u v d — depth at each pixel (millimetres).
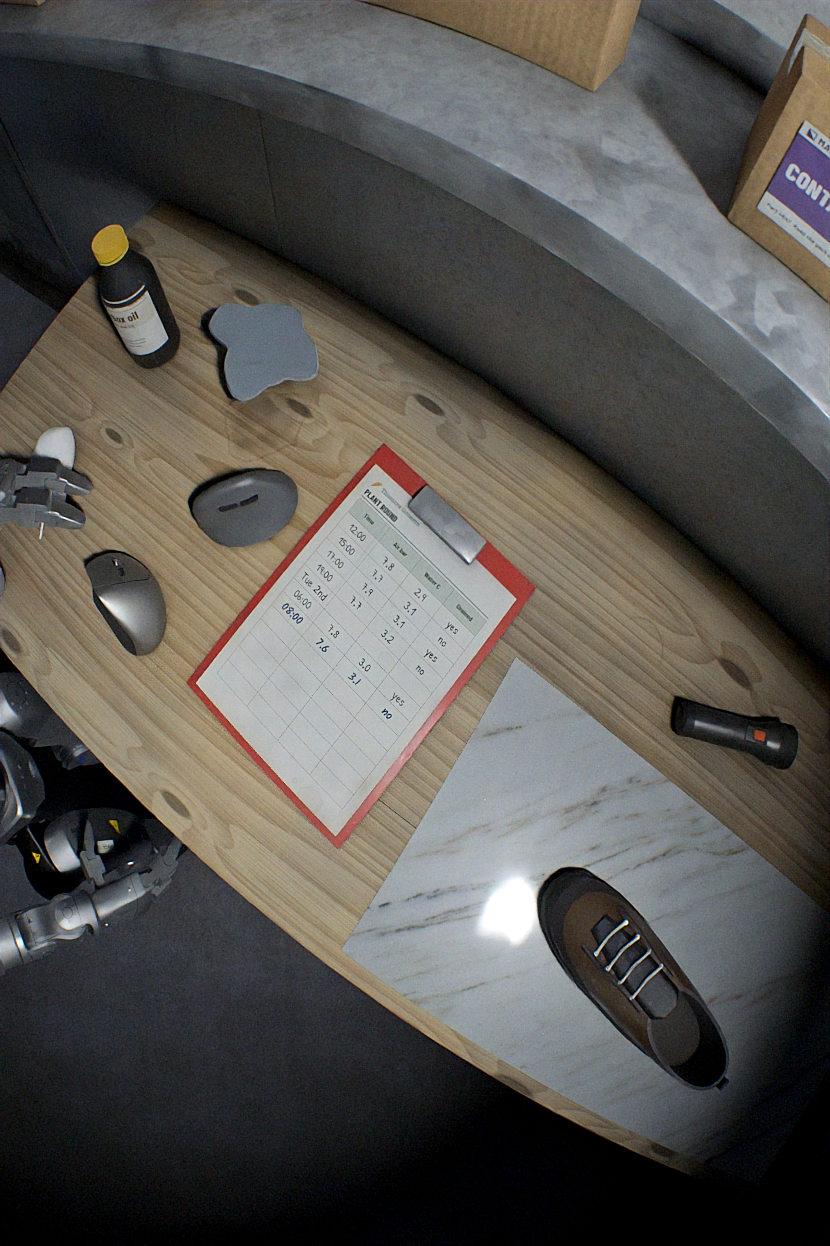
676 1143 576
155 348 712
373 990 619
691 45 262
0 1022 1351
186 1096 1347
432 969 624
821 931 627
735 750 672
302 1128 1342
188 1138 1320
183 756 661
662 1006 517
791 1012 607
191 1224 1255
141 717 668
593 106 235
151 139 696
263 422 736
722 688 686
